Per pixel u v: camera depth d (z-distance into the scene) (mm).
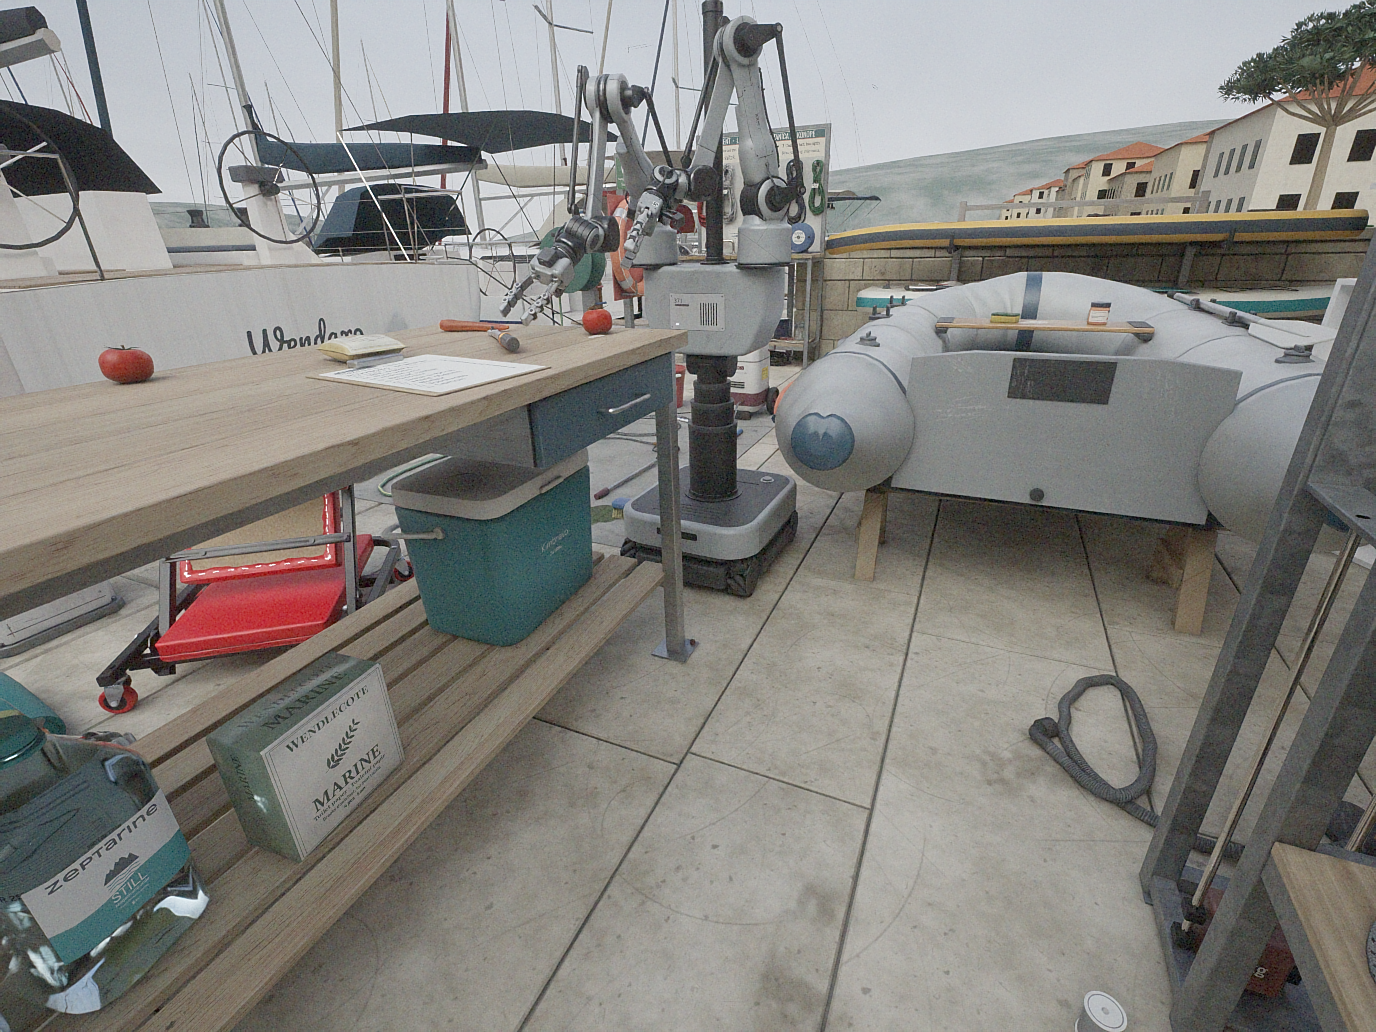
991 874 1117
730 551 1908
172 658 1584
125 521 517
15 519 503
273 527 1768
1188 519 1551
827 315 5559
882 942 1015
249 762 823
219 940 798
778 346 5369
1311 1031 863
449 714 1164
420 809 969
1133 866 1125
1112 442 1557
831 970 980
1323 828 694
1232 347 1763
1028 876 1112
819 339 5608
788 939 1023
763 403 3942
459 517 1243
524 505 1299
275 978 760
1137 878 1104
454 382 936
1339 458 754
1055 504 1662
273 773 831
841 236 4769
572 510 1471
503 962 1001
